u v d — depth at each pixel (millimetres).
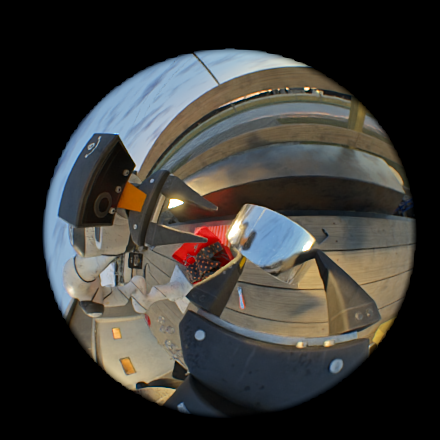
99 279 129
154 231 88
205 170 523
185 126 346
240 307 393
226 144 517
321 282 266
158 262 937
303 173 227
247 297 408
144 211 80
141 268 1295
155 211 94
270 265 70
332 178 174
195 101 176
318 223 338
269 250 71
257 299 383
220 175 423
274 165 290
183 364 345
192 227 753
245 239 85
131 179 82
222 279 73
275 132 355
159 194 95
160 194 95
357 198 166
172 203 617
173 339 532
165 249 905
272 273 69
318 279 278
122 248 132
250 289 415
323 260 53
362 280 130
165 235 92
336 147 148
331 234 292
